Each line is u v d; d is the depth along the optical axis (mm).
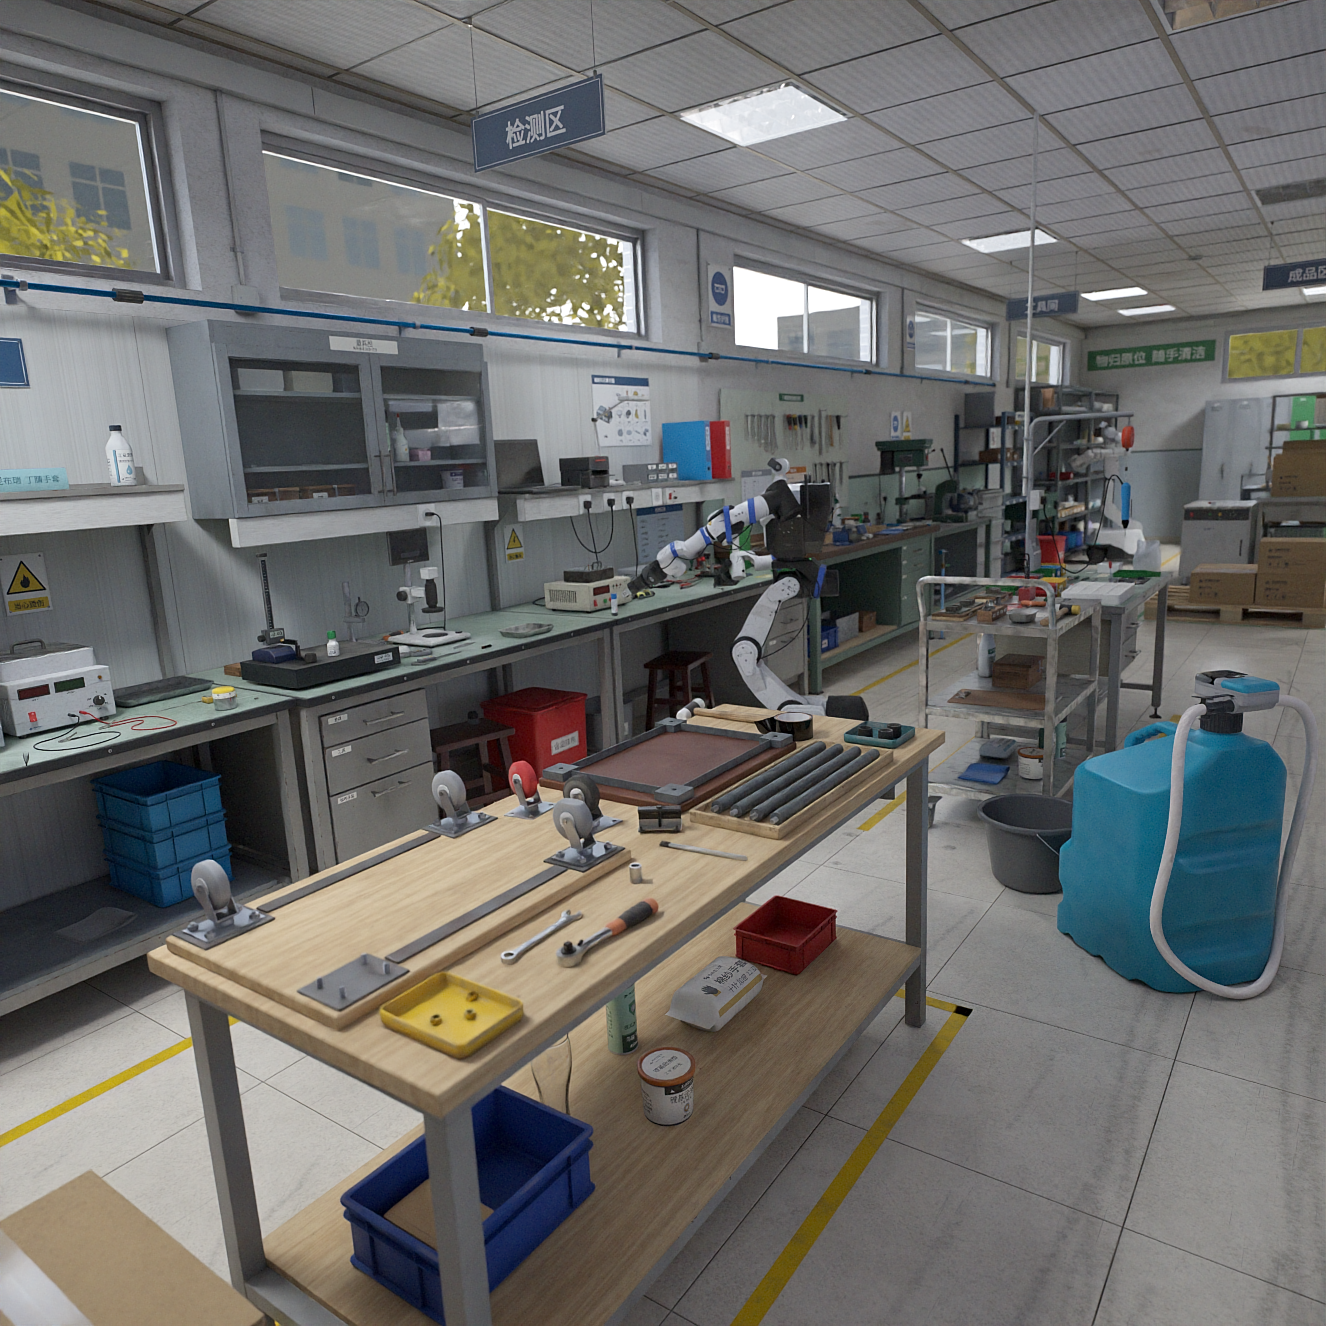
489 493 4087
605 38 3378
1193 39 3633
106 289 3053
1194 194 6007
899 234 6725
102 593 3118
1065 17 3388
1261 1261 1716
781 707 4338
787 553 4170
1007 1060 2308
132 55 3012
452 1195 1140
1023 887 3137
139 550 3201
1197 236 7289
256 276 3455
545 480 4756
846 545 5980
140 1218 1179
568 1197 1603
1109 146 4916
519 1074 1983
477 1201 1174
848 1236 1815
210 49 3256
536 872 1586
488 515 4103
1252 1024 2401
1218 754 2412
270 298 3505
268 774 3210
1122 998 2539
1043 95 4151
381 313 3899
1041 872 3098
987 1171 1960
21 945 2697
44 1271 1106
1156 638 4955
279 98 3416
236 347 3130
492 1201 1631
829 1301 1678
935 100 4142
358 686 3047
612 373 5105
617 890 1551
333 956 1342
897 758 2141
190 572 3347
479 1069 1114
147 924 2788
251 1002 1273
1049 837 3050
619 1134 1792
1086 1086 2201
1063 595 4113
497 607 4503
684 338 5608
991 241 7138
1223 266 8674
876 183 5402
